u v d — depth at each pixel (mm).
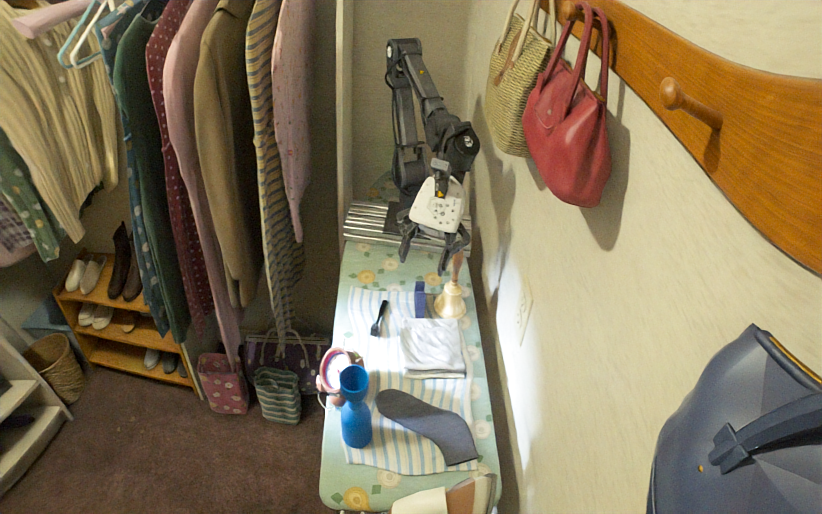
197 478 1587
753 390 194
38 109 1024
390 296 1131
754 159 240
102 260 1765
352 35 1374
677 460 221
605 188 542
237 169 1260
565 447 626
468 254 1253
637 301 451
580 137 459
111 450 1571
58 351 1734
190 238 1334
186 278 1281
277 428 1839
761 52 252
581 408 585
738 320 269
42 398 1532
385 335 1040
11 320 1708
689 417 228
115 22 895
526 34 644
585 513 516
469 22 1392
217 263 1306
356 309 1093
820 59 223
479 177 1372
